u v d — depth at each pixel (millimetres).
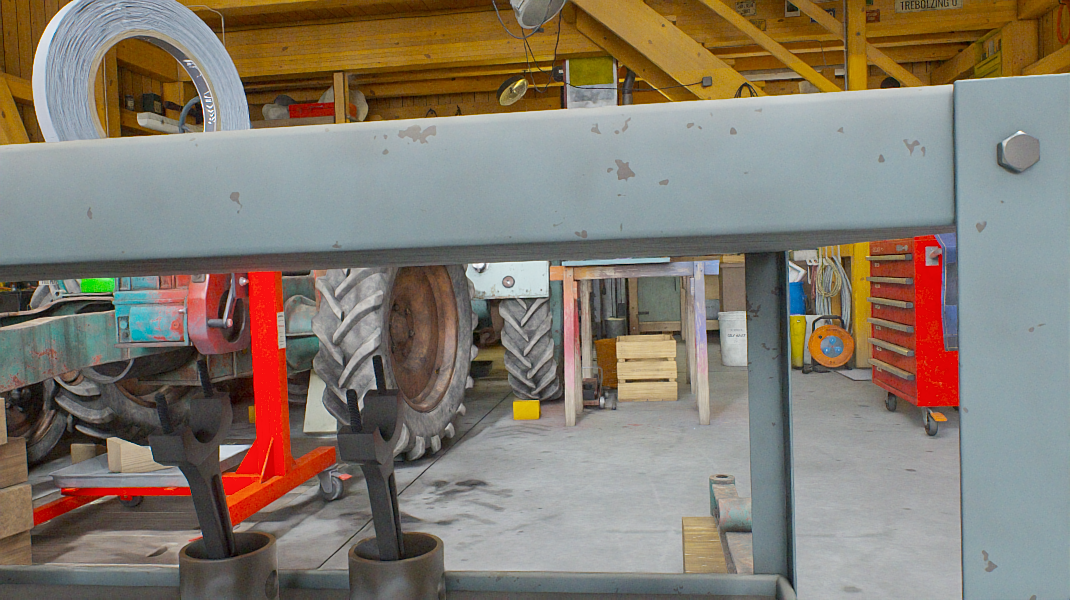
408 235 268
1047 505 243
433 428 3494
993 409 244
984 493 245
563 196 261
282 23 7452
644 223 258
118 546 2514
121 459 2591
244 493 2369
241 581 687
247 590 690
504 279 4350
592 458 3434
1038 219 240
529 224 263
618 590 809
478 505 2806
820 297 6328
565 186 261
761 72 8318
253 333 2555
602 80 7307
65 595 857
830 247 6491
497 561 2257
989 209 241
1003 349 242
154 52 7249
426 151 266
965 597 247
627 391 4840
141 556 2413
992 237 241
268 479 2522
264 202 274
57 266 328
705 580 798
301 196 272
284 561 2321
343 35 7382
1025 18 6592
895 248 3828
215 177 276
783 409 794
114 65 6632
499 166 263
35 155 285
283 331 2586
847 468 3114
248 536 753
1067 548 243
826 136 250
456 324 3818
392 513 666
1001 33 6835
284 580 856
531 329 4438
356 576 671
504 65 7934
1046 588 244
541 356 4485
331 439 4051
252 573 693
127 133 7096
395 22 7314
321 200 272
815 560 2175
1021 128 239
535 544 2385
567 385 4188
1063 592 243
